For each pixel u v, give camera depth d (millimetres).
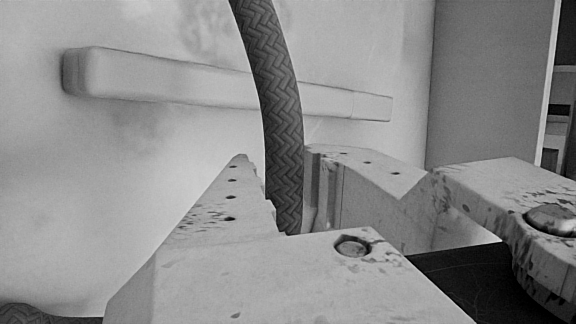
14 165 117
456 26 298
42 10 116
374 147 268
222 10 163
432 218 64
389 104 235
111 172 139
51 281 129
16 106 115
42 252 126
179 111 155
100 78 110
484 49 288
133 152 144
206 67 136
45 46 118
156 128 149
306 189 114
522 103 277
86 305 139
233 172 93
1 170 114
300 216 104
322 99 184
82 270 136
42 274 127
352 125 245
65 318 123
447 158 319
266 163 99
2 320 111
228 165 98
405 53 281
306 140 215
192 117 160
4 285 119
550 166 452
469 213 56
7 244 118
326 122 225
